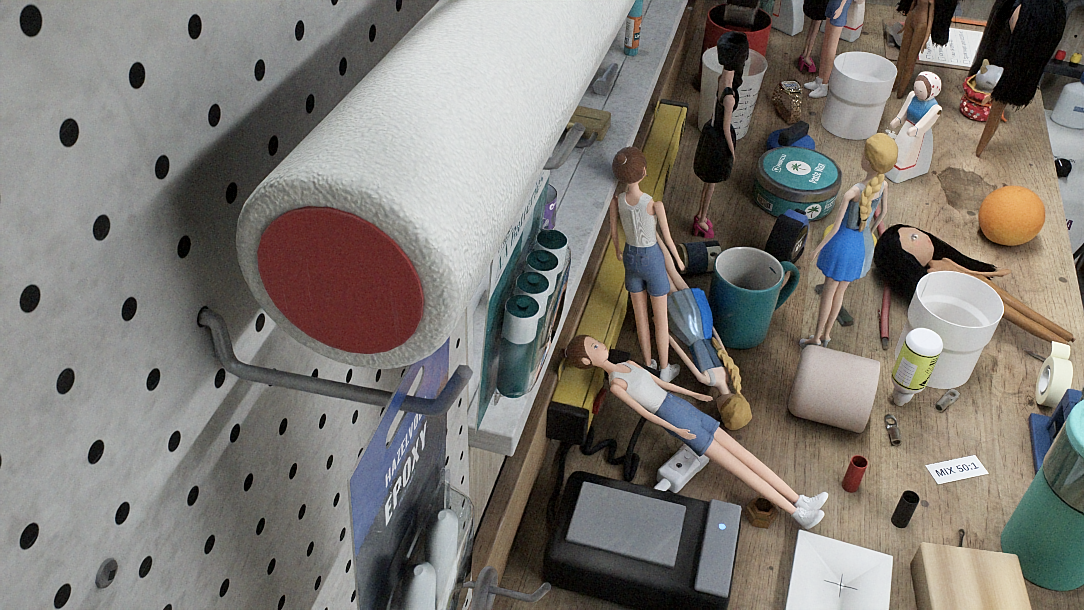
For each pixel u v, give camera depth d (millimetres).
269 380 284
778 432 1058
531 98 278
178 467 281
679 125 1358
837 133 1498
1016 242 1282
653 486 999
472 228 236
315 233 225
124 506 258
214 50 254
